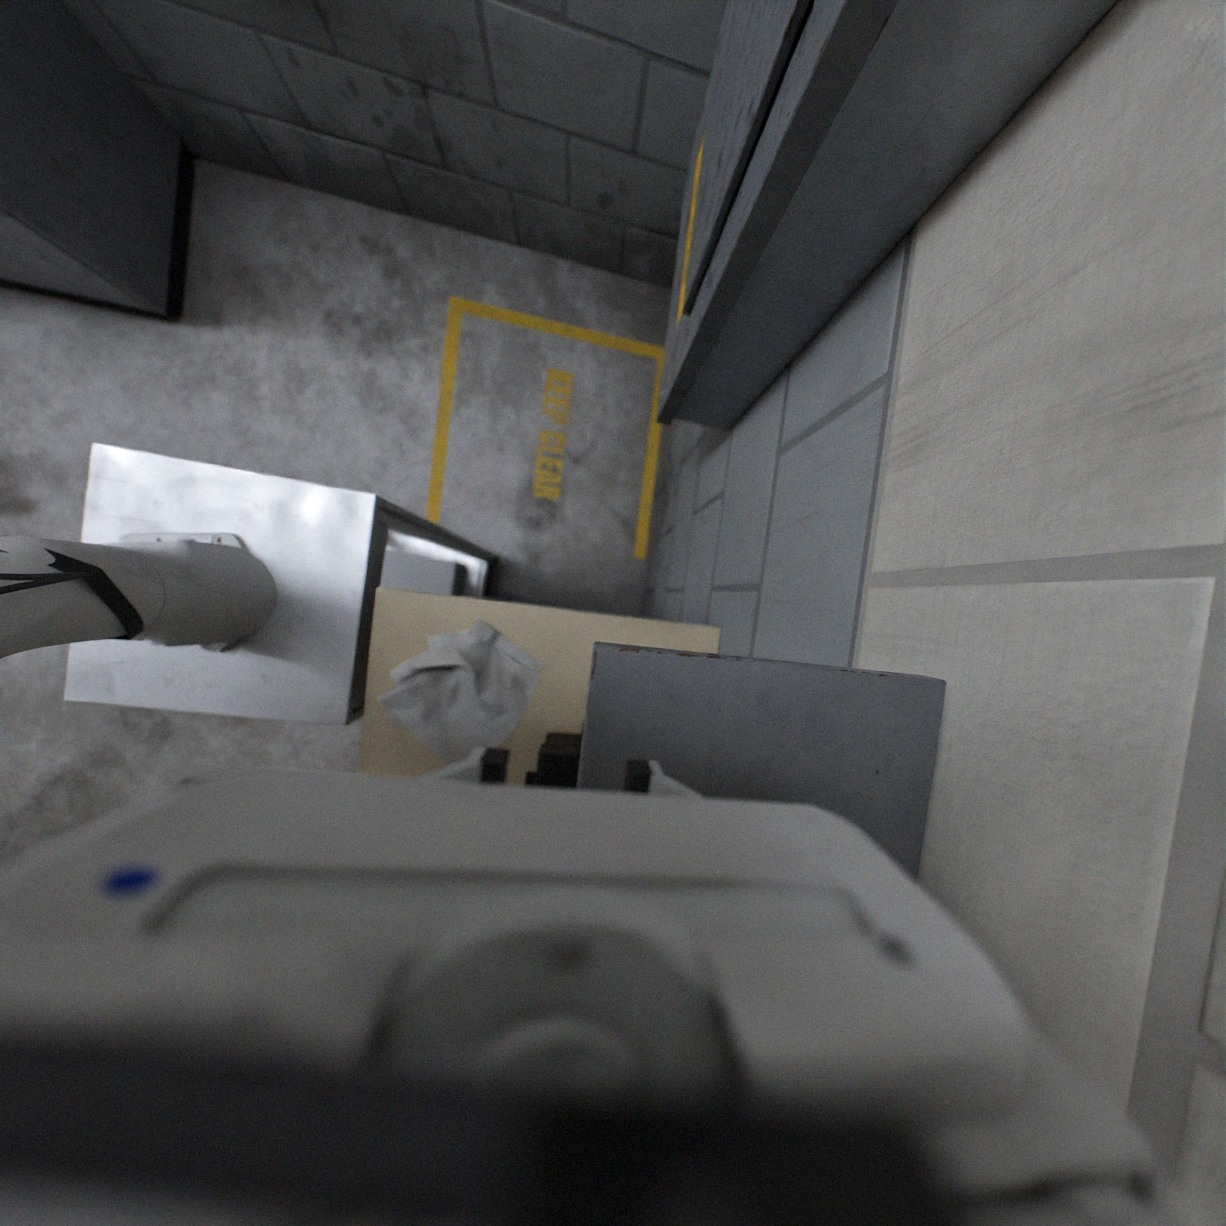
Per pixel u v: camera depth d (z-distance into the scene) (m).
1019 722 0.218
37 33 0.873
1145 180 0.193
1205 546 0.161
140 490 0.533
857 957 0.071
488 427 1.430
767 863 0.096
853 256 0.374
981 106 0.259
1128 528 0.184
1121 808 0.175
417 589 1.183
